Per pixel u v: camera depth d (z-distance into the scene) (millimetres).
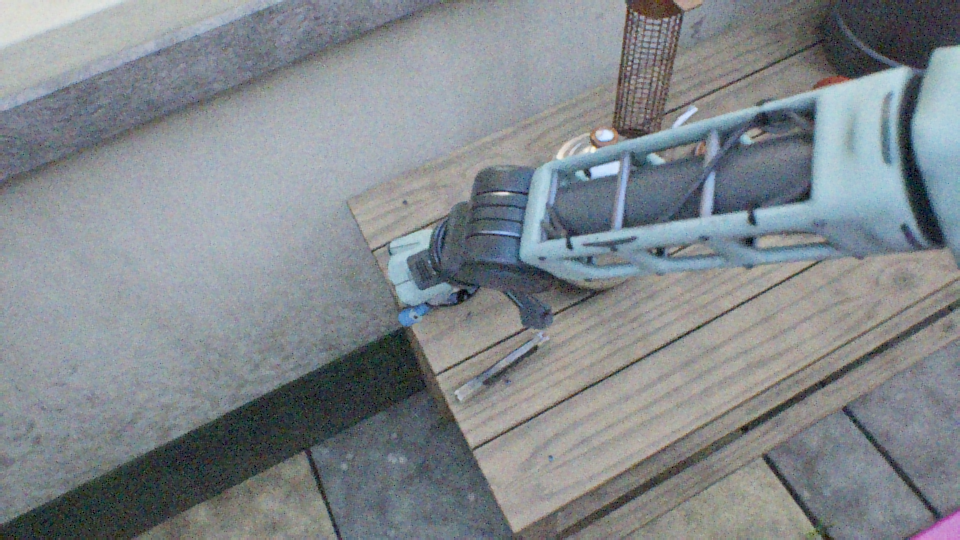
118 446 1158
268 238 944
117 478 1228
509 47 885
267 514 1439
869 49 842
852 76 888
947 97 272
